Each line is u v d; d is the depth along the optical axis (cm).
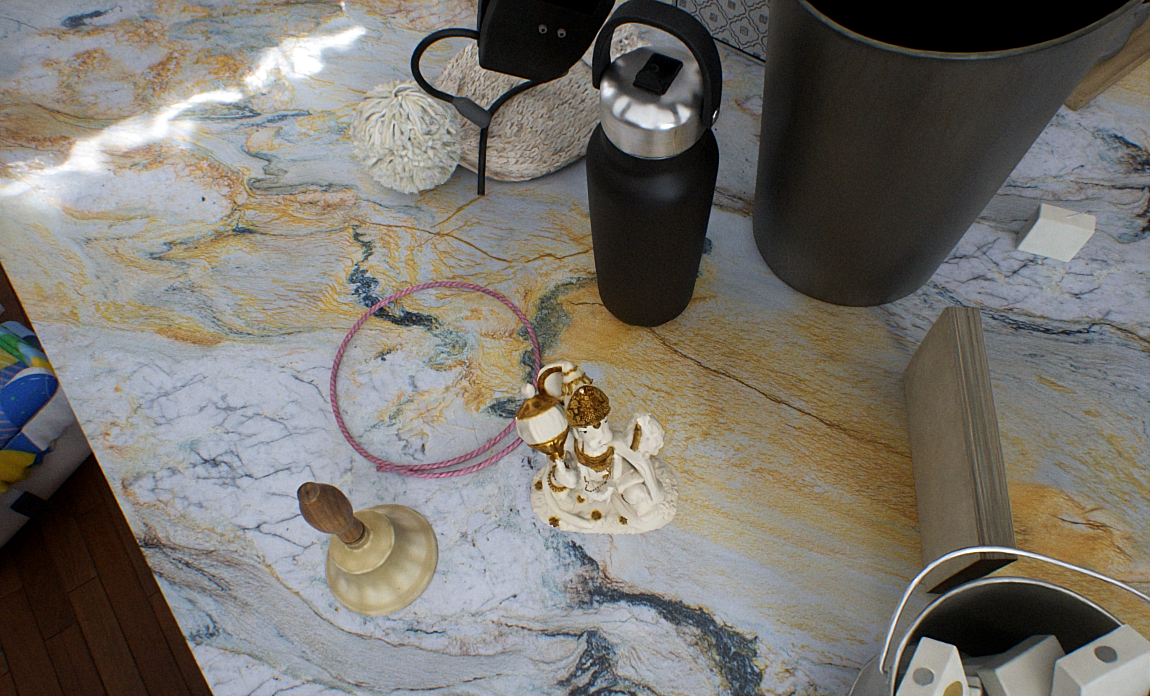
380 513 54.5
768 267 68.9
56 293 70.0
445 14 84.8
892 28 62.7
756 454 61.1
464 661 54.9
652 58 47.4
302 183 74.8
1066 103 75.9
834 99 44.6
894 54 39.4
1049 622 44.7
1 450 121.8
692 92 46.3
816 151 49.6
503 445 62.0
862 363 64.4
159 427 63.7
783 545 57.8
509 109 73.6
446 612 56.4
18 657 132.3
